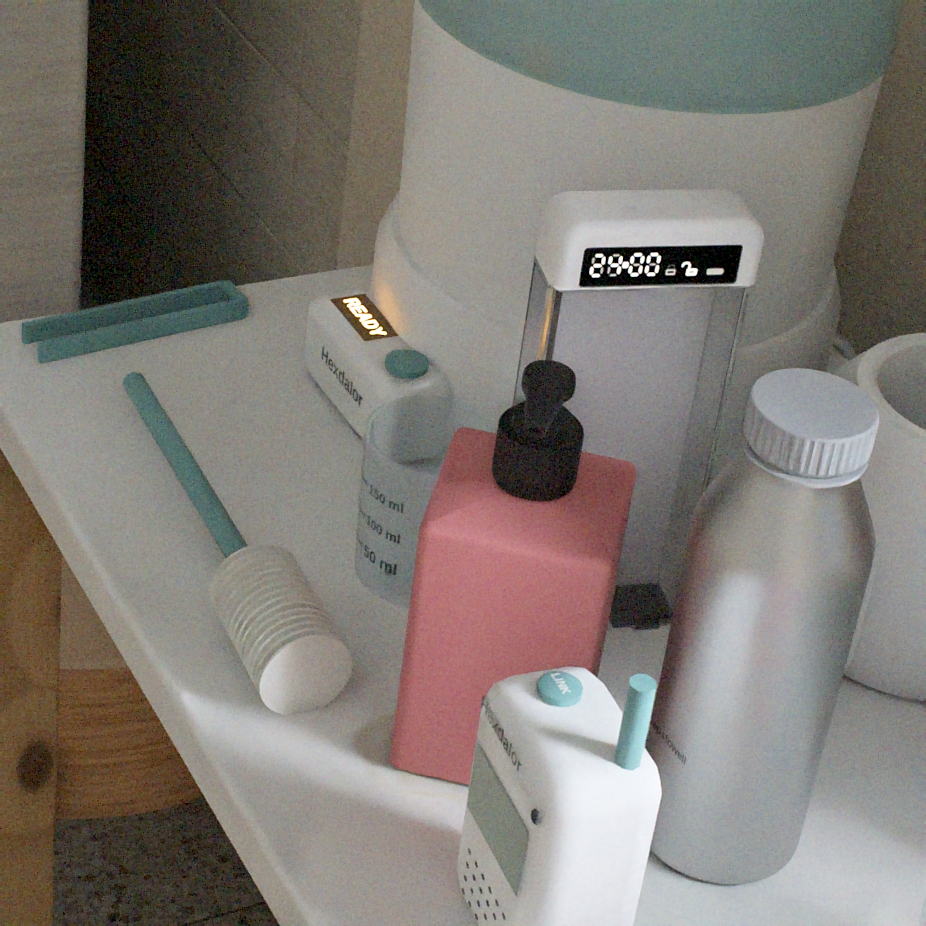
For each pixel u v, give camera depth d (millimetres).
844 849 978
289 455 1166
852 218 1338
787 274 1126
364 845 947
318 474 1156
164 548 1092
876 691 1067
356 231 1940
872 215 1321
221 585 1032
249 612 1009
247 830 954
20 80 1840
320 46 1939
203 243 2256
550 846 838
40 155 1885
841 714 1051
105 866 2062
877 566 1026
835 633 885
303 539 1111
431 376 1148
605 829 838
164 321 1237
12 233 1913
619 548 936
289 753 987
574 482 930
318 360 1199
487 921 893
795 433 842
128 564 1079
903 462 1011
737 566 868
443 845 952
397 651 1050
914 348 1078
